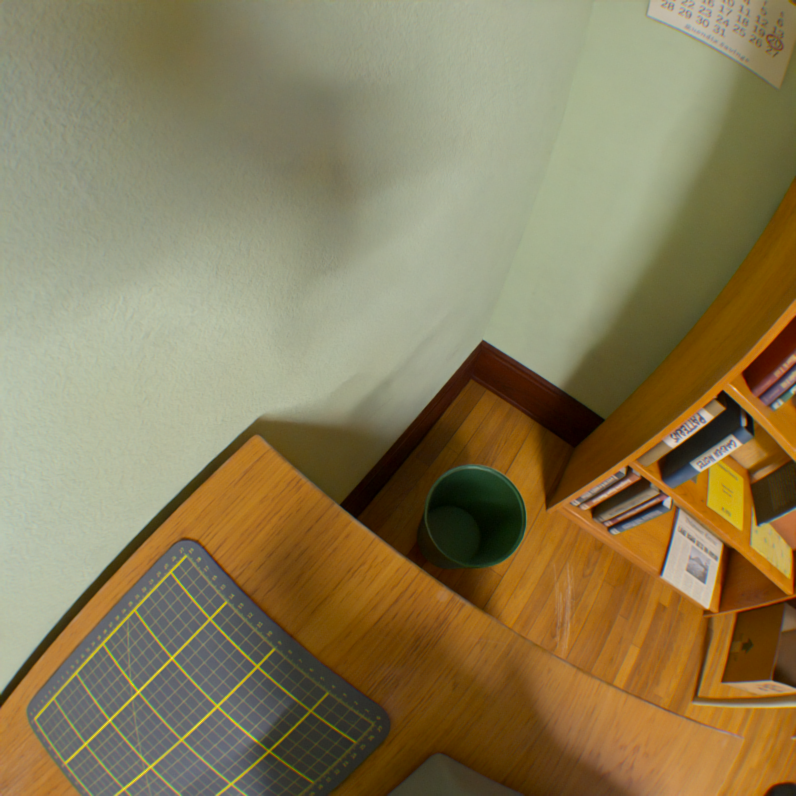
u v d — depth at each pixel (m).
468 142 0.342
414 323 0.547
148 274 0.155
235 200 0.175
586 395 1.030
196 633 0.189
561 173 0.651
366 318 0.406
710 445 0.515
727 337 0.444
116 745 0.112
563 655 0.762
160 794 0.095
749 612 0.697
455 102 0.272
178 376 0.215
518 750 0.155
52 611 0.168
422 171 0.311
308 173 0.206
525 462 1.134
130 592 0.195
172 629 0.187
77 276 0.117
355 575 0.235
